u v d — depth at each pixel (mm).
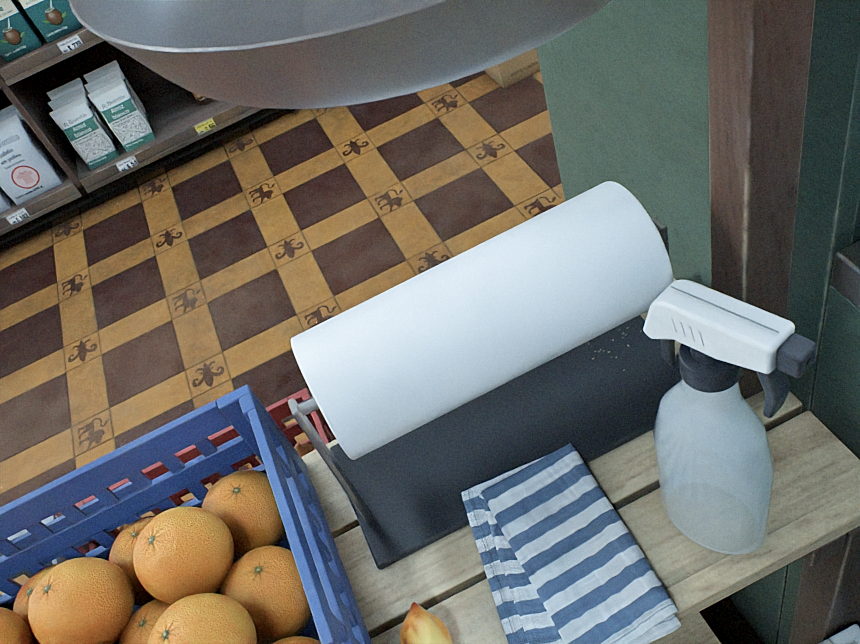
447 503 687
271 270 2094
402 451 735
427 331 540
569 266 545
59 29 2180
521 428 714
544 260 547
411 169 2204
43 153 2404
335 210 2182
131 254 2321
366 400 538
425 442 734
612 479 667
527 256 550
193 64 266
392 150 2288
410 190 2146
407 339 540
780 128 482
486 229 1961
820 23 470
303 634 649
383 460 734
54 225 2543
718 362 463
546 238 555
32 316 2262
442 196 2091
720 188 537
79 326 2171
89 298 2240
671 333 467
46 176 2428
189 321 2054
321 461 764
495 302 542
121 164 2458
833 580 675
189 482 716
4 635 610
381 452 741
